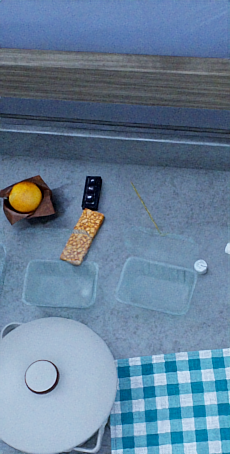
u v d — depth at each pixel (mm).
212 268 1493
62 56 1435
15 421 1295
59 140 1573
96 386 1303
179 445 1358
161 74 1398
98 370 1316
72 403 1291
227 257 1498
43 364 1298
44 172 1637
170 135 1515
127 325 1467
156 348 1440
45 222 1585
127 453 1364
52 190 1615
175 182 1584
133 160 1599
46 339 1347
